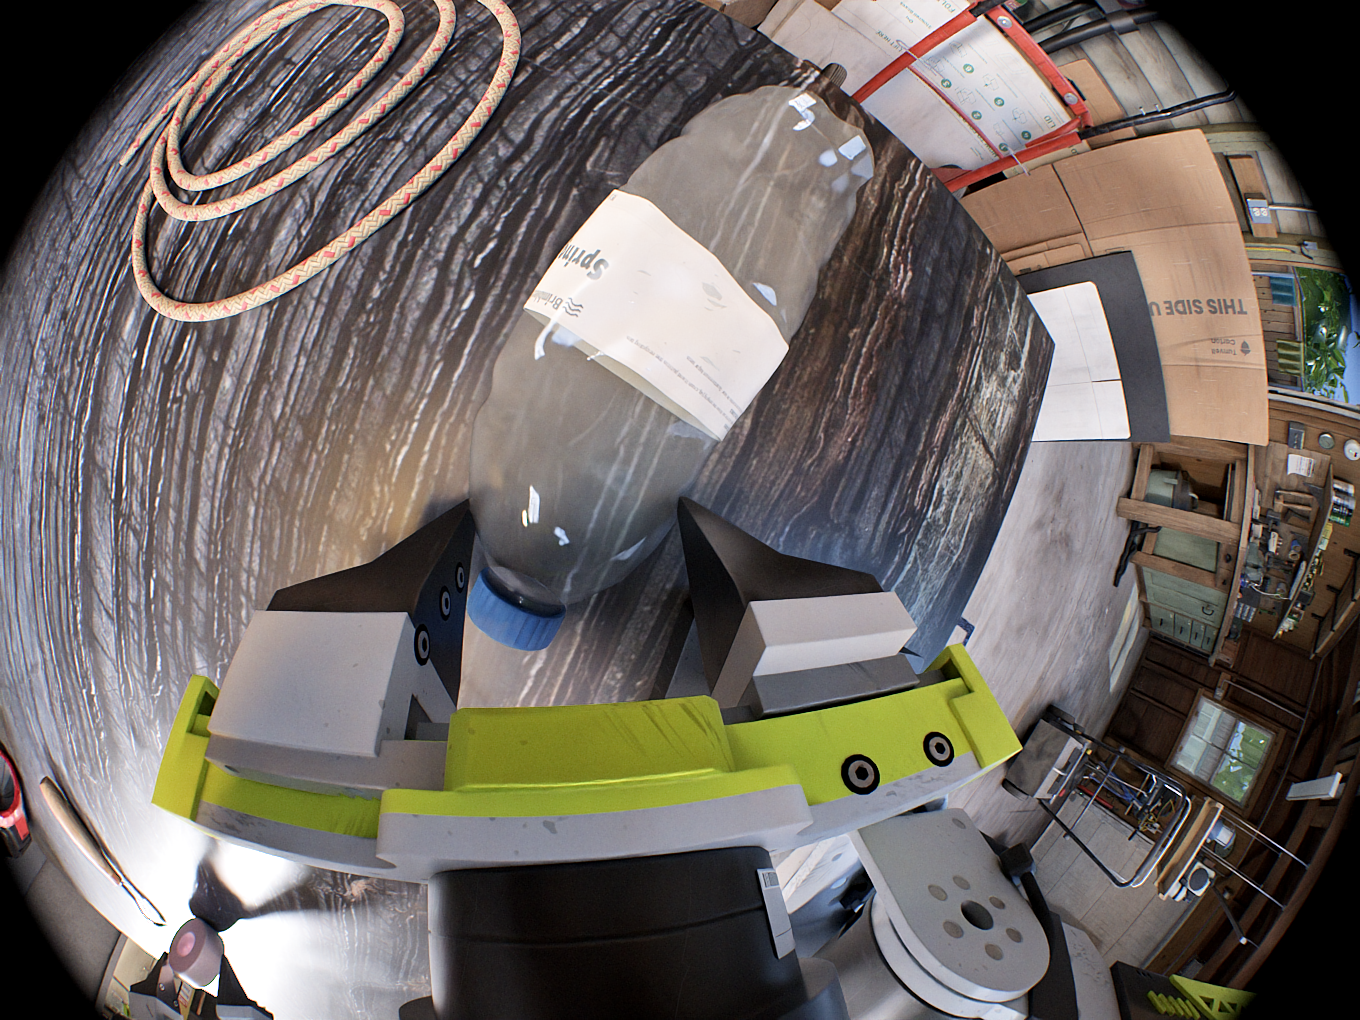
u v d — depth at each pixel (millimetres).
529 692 161
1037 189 567
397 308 115
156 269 64
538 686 162
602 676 168
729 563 97
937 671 93
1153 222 345
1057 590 1504
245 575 116
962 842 102
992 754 70
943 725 77
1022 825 2367
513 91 98
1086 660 1891
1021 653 1500
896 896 74
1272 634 1169
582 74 103
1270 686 1078
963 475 202
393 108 85
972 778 76
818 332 159
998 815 2012
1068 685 1855
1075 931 59
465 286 120
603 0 86
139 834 98
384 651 62
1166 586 1705
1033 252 717
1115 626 2016
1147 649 2650
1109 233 482
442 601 89
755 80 119
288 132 67
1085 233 545
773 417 163
